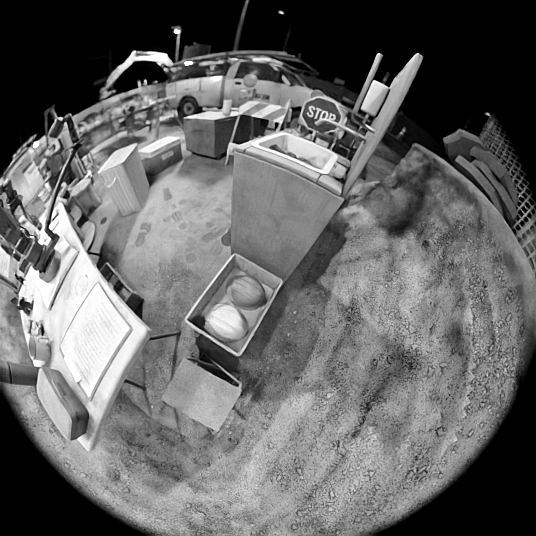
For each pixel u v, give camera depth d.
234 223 0.856
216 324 0.854
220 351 0.986
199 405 0.524
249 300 0.964
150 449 0.435
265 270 1.003
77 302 0.294
